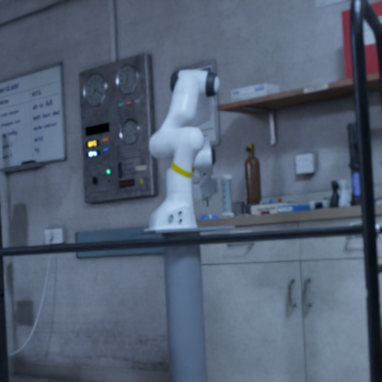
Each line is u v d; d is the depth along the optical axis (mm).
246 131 4778
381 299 3574
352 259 3670
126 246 2043
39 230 6077
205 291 4258
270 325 3982
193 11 5034
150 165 5240
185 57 5086
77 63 5764
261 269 4014
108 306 5590
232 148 4850
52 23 5941
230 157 4861
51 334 6003
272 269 3969
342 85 4022
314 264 3807
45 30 5995
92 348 5706
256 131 4729
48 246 2132
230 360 4152
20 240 6232
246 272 4076
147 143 5254
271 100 4334
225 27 4868
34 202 6111
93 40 5649
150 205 5310
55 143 5922
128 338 5465
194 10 5029
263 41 4683
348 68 4102
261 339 4020
